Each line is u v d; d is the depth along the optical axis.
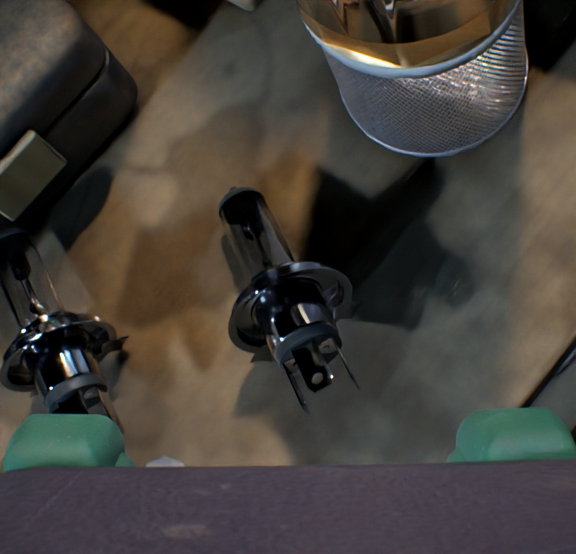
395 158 0.373
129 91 0.390
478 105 0.338
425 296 0.358
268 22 0.400
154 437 0.367
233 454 0.359
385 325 0.358
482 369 0.347
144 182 0.394
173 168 0.392
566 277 0.348
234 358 0.368
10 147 0.356
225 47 0.401
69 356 0.347
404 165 0.372
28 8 0.350
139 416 0.370
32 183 0.372
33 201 0.387
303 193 0.378
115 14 0.417
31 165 0.364
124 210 0.393
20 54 0.346
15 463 0.138
